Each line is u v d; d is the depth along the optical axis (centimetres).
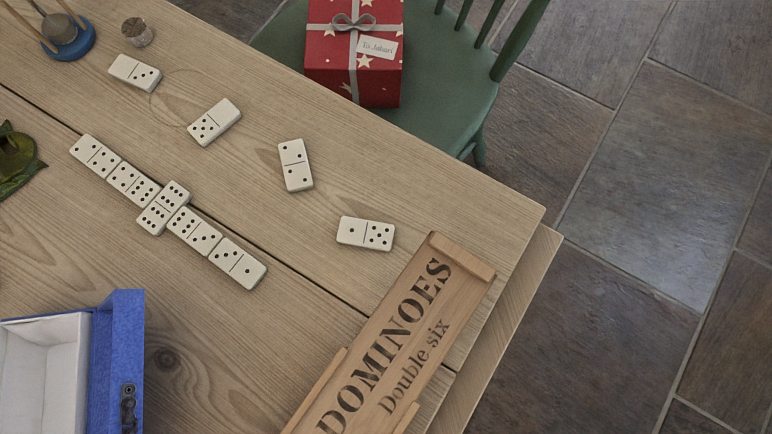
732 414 103.3
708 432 102.4
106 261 38.4
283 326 36.6
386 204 39.3
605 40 132.0
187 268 38.1
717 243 114.5
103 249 38.7
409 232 38.6
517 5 136.1
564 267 113.6
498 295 37.0
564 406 104.6
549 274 113.2
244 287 37.6
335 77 68.3
